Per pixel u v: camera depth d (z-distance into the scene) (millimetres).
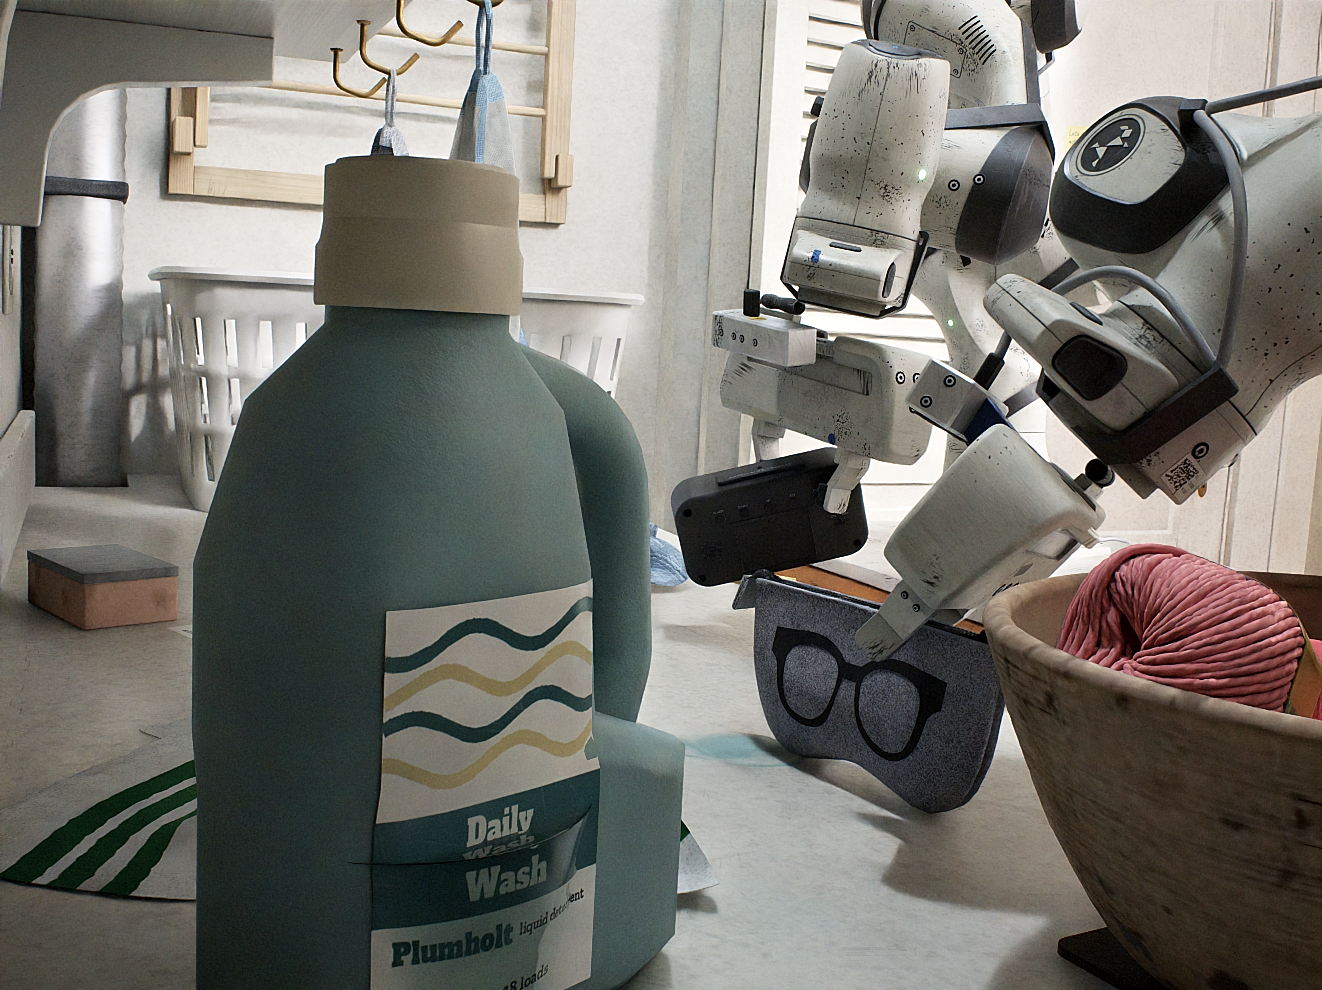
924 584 563
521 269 403
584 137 1923
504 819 392
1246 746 347
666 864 458
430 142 1842
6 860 530
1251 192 586
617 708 473
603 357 1580
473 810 383
